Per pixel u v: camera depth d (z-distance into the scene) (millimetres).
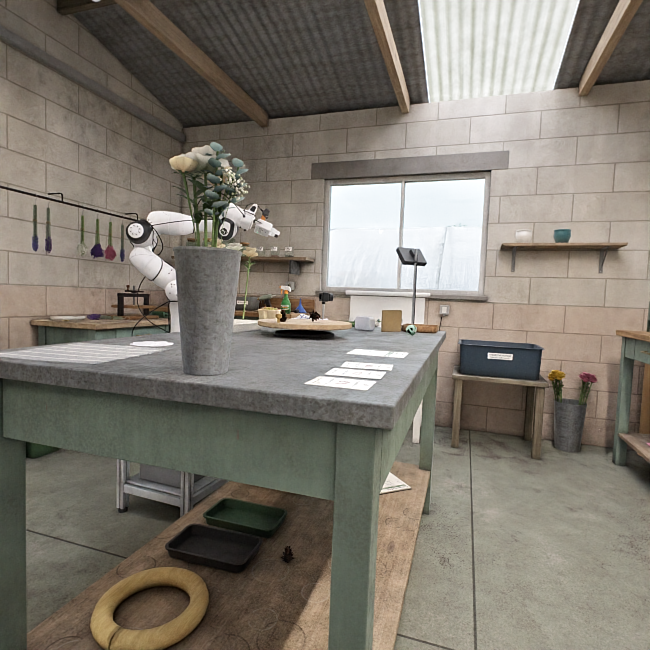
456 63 3095
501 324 3372
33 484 2236
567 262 3207
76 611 1081
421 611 1428
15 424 863
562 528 1996
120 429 779
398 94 3207
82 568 1581
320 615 1099
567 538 1911
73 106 3052
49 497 2105
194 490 1917
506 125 3295
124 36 3171
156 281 1994
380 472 681
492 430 3429
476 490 2366
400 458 2801
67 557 1642
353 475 632
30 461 2528
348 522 638
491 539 1880
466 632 1344
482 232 3427
